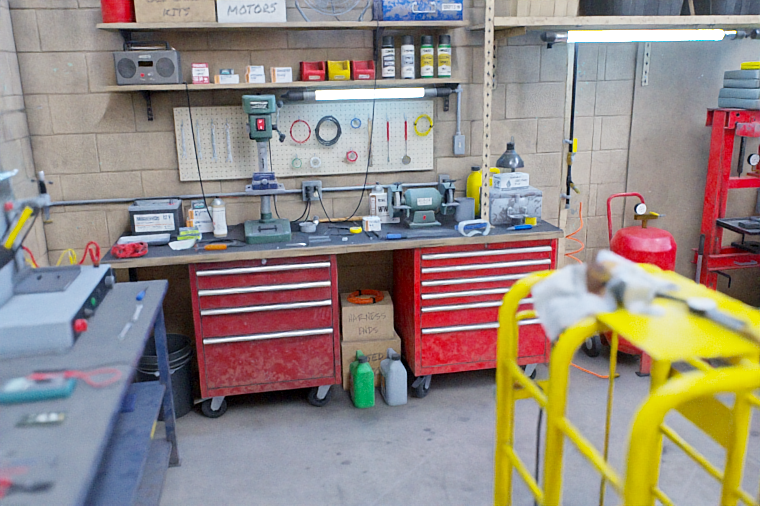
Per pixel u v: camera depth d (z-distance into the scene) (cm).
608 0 332.9
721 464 287.4
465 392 356.8
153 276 362.7
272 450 305.4
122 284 273.7
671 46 383.0
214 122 345.5
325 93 332.3
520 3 319.4
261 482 281.5
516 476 282.0
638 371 377.3
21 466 145.8
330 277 322.5
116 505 204.0
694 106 395.5
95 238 351.5
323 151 360.1
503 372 207.8
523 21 318.5
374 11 341.5
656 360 220.1
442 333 340.2
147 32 330.7
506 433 213.5
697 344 146.9
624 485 137.6
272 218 347.3
